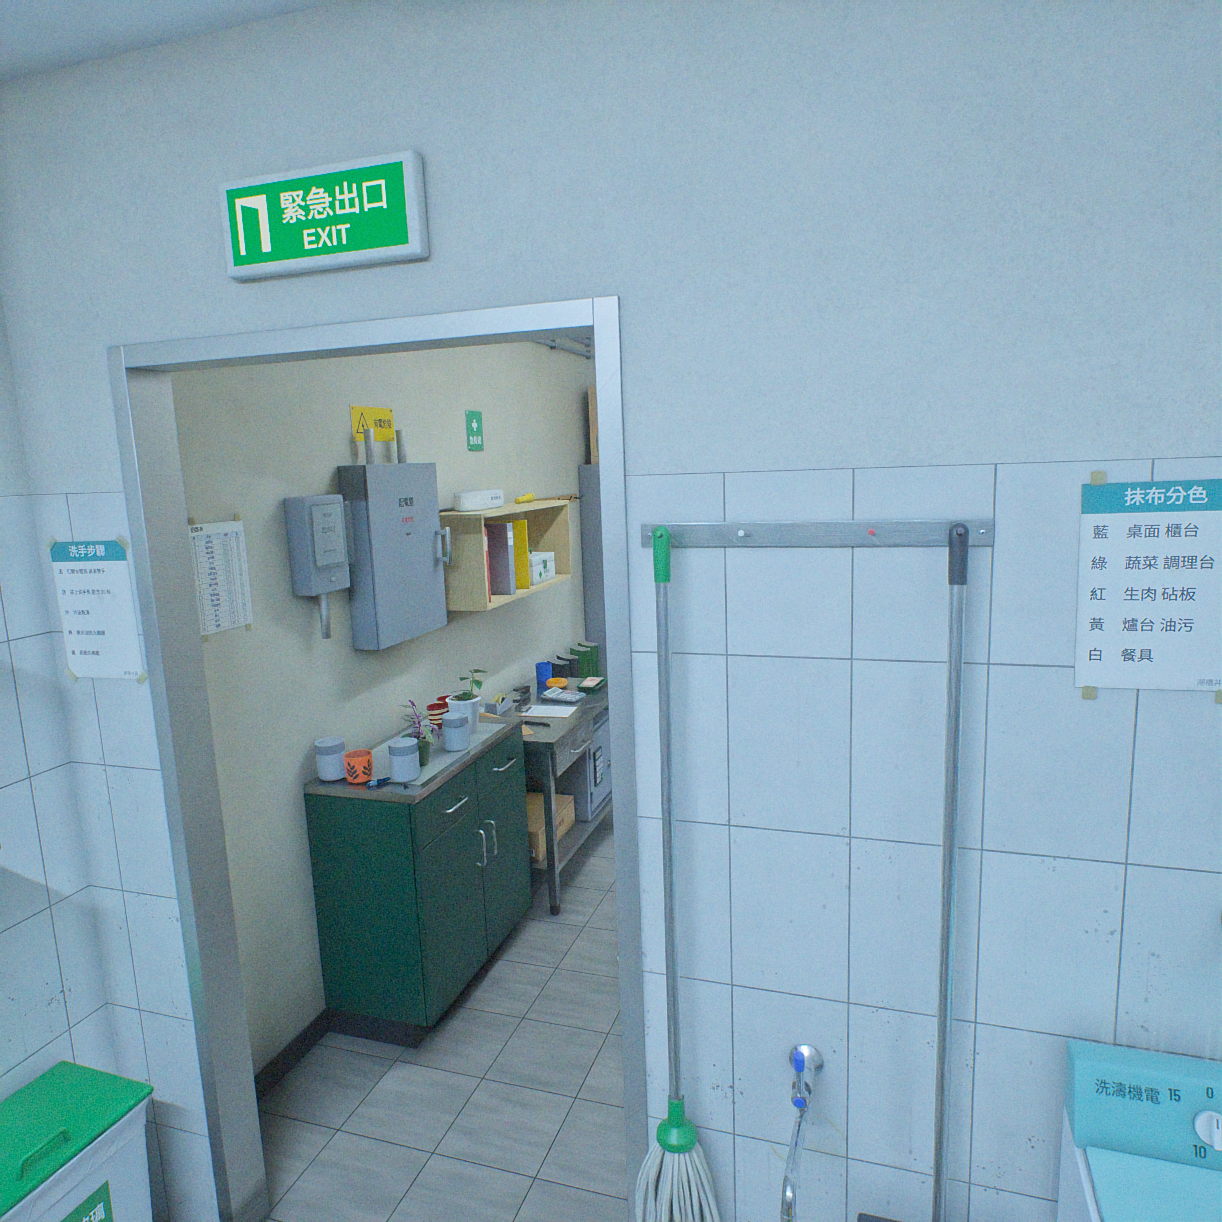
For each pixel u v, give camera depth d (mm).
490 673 4004
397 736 3199
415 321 1520
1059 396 1237
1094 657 1279
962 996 1430
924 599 1342
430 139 1463
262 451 2556
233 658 2460
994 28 1186
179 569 1877
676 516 1442
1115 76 1153
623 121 1360
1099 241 1190
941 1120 1402
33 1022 1908
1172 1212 1168
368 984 2805
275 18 1514
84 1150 1708
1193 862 1286
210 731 1970
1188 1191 1199
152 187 1652
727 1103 1602
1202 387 1182
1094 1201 1203
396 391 3223
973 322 1255
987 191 1222
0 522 1819
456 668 3697
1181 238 1160
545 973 3180
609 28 1343
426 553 3231
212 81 1573
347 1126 2477
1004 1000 1409
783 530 1385
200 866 1949
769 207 1315
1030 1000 1396
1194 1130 1256
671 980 1507
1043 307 1224
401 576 3073
